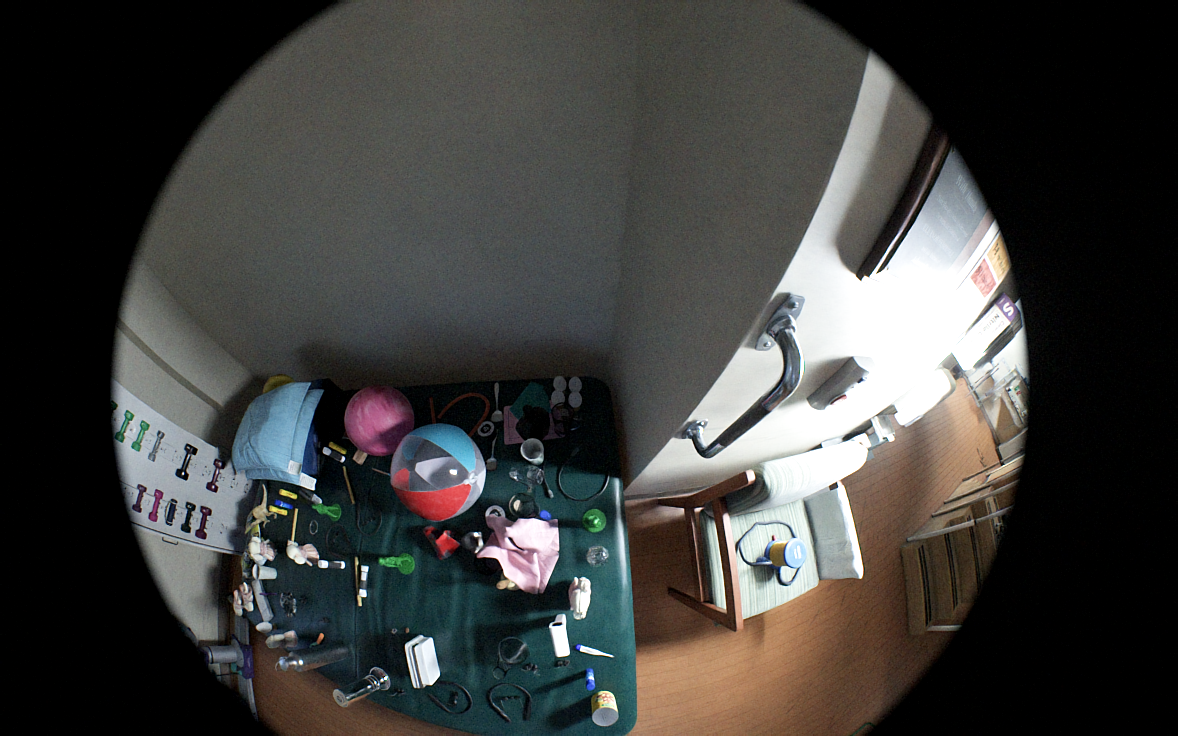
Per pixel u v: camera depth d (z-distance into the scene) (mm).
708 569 723
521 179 622
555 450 948
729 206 239
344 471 872
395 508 815
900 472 1085
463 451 710
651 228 532
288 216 501
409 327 1113
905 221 82
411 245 762
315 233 605
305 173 406
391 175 529
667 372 542
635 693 457
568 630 593
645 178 500
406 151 478
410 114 385
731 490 611
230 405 1008
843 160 81
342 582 617
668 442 558
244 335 903
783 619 791
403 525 779
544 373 1495
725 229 262
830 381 343
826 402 367
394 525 779
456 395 1100
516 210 711
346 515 777
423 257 815
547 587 680
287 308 852
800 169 120
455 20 179
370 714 469
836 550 564
